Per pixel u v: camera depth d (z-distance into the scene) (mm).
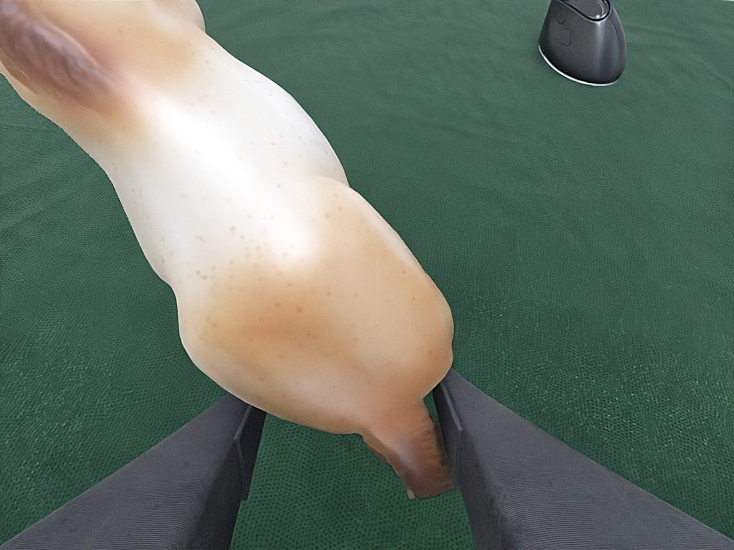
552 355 299
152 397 276
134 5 87
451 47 551
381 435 97
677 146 440
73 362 289
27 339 298
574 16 487
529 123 458
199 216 86
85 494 79
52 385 279
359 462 256
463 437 97
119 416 269
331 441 262
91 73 82
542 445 89
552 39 514
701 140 447
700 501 247
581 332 310
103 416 268
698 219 380
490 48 551
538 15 610
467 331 309
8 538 230
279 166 88
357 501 243
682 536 66
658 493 249
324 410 94
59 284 326
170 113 87
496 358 297
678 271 345
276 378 88
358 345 87
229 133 88
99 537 69
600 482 78
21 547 68
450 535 235
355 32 569
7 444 258
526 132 449
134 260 340
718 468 258
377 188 394
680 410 278
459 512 241
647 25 598
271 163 88
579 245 359
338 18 592
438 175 407
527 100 484
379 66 520
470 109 471
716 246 362
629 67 531
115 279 329
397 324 90
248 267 83
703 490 251
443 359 100
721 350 304
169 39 90
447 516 240
